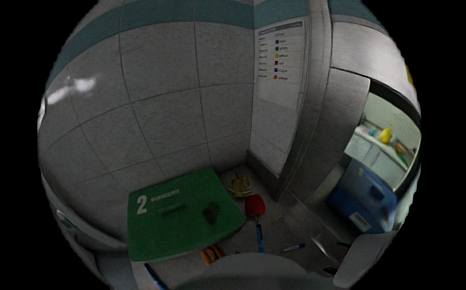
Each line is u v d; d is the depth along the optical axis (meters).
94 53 0.098
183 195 0.311
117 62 0.154
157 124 0.290
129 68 0.180
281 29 0.190
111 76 0.161
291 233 0.275
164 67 0.226
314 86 0.168
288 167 0.294
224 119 0.396
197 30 0.207
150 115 0.268
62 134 0.102
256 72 0.341
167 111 0.288
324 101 0.167
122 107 0.215
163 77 0.238
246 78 0.352
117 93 0.191
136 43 0.155
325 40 0.106
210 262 0.191
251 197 0.358
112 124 0.215
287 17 0.157
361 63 0.076
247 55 0.308
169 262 0.195
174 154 0.366
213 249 0.230
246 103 0.405
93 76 0.128
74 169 0.160
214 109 0.358
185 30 0.195
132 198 0.275
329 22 0.078
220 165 0.506
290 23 0.161
